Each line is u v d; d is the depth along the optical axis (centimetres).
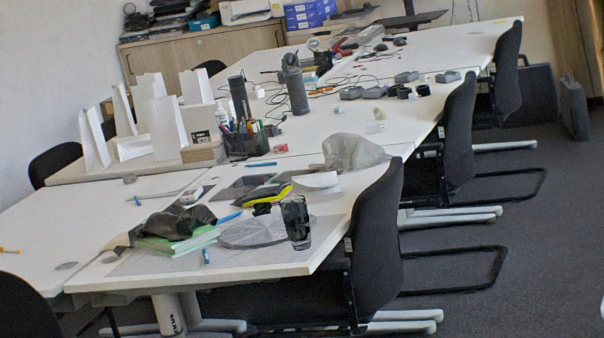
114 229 416.3
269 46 741.2
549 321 442.4
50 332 305.8
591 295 456.6
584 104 655.1
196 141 486.7
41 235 429.1
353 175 415.4
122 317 545.7
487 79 566.4
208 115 519.3
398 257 394.0
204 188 440.8
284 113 538.1
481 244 538.8
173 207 392.7
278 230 367.3
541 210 565.6
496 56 565.6
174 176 469.8
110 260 383.6
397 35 675.7
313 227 367.7
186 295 499.6
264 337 381.8
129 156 506.4
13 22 683.2
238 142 474.2
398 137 452.5
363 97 531.2
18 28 687.2
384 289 378.5
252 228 374.4
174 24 760.5
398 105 505.2
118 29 787.0
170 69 773.8
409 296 495.4
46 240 421.1
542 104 711.8
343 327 374.6
